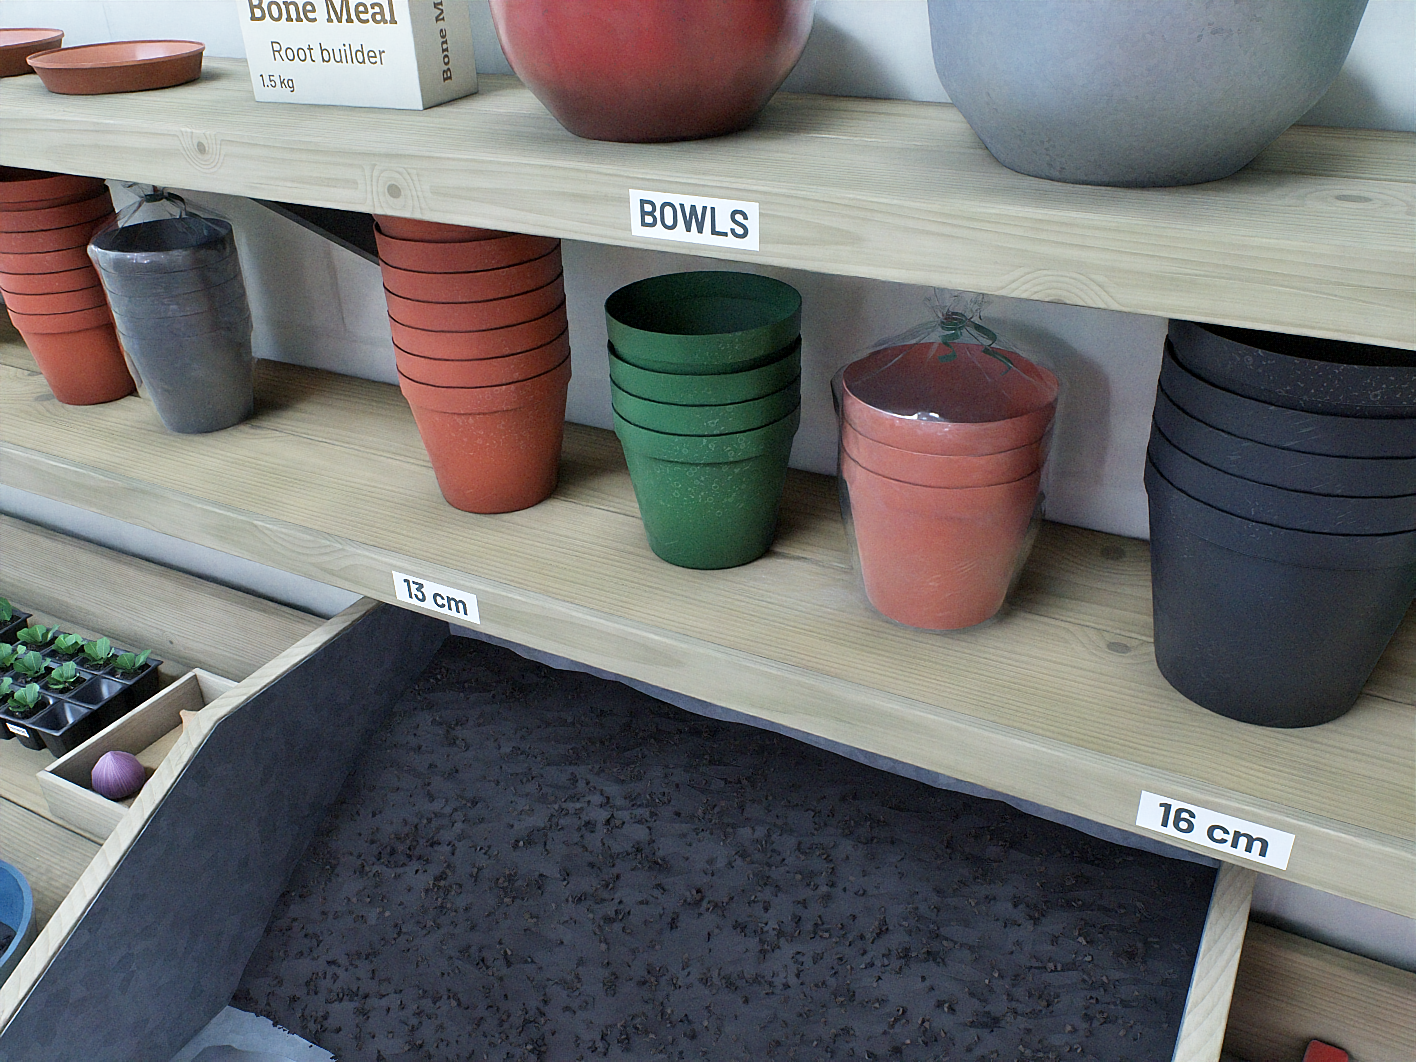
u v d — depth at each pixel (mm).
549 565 862
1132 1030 848
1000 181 608
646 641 778
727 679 759
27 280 1065
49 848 1240
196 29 1088
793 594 819
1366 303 492
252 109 846
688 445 781
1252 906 967
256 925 1070
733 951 972
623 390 808
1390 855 596
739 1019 944
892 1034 897
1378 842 598
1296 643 641
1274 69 532
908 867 967
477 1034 991
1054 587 817
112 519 1522
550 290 861
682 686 781
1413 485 582
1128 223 523
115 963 940
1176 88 532
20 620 1529
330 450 1040
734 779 1051
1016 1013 878
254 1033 1033
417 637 1185
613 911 1012
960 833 979
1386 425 564
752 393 771
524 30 674
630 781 1073
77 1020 919
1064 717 696
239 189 772
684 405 771
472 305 829
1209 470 618
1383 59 676
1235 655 662
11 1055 874
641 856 1028
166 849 961
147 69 919
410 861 1073
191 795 972
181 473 1009
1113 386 832
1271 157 636
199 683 1414
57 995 898
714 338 745
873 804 1007
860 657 753
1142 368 817
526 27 671
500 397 865
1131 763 654
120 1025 957
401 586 872
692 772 1061
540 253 842
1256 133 565
